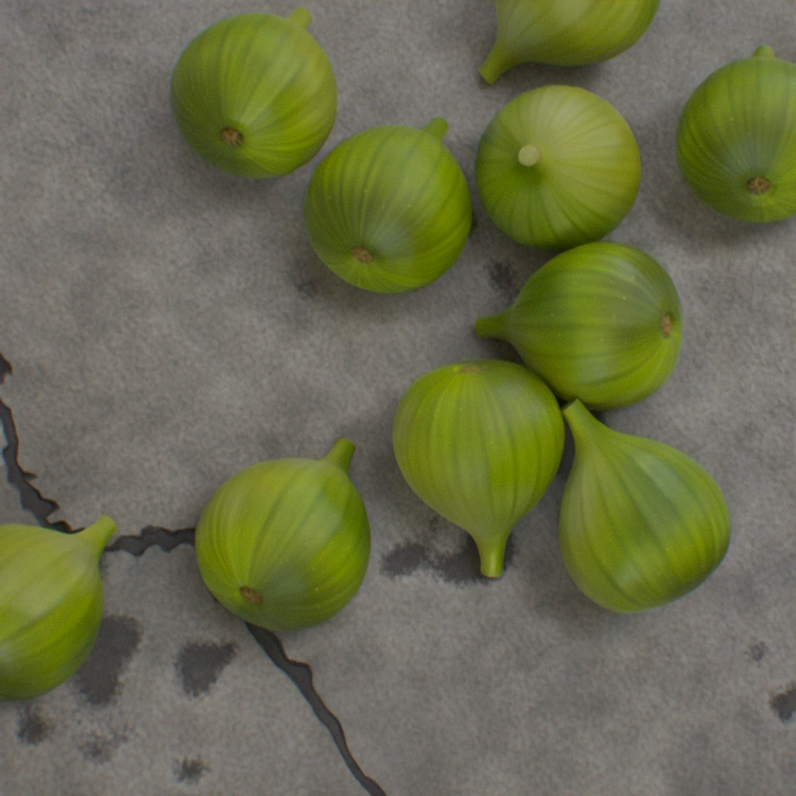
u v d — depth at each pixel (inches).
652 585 21.83
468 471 21.93
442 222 22.62
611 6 23.12
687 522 21.81
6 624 21.36
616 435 22.50
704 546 21.91
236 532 21.70
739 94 22.80
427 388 22.33
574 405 22.58
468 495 22.09
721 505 22.24
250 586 21.83
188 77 22.90
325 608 22.02
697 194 23.53
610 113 23.11
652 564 21.73
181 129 23.29
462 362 22.81
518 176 22.51
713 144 22.86
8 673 21.55
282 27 23.05
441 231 22.64
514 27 23.65
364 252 22.74
